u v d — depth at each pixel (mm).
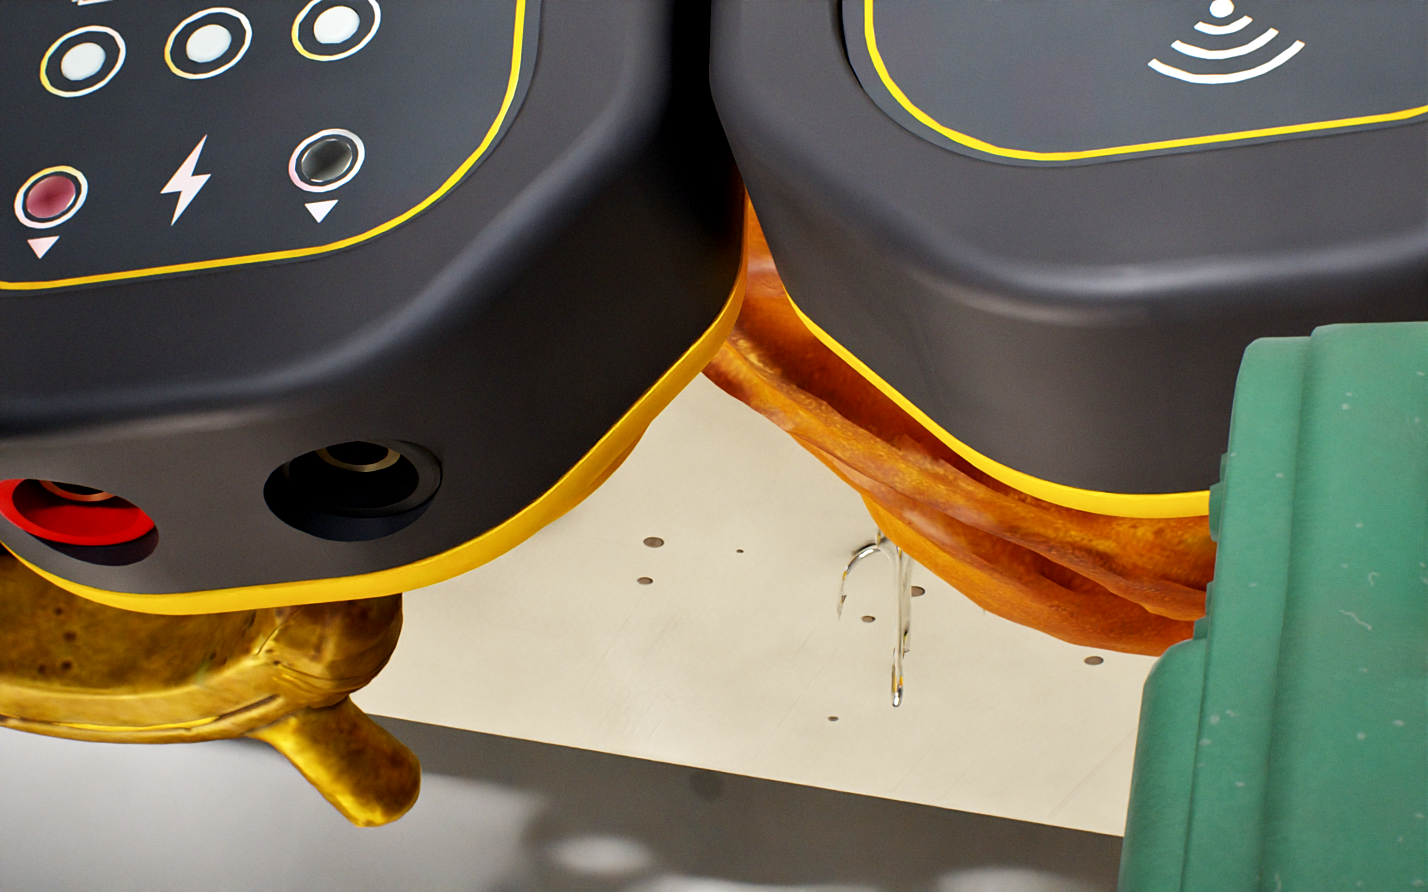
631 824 780
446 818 764
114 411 183
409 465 194
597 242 188
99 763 742
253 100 196
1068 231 173
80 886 722
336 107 194
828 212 180
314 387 181
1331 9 179
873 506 410
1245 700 128
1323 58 177
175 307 185
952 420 190
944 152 178
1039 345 175
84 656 435
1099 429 181
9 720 439
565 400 194
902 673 444
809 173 180
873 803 807
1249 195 171
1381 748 123
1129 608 396
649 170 188
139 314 186
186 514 191
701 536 466
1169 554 376
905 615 452
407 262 183
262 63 198
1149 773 127
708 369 368
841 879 790
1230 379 176
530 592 482
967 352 180
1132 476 185
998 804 544
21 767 735
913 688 507
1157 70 180
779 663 500
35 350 186
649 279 194
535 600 484
